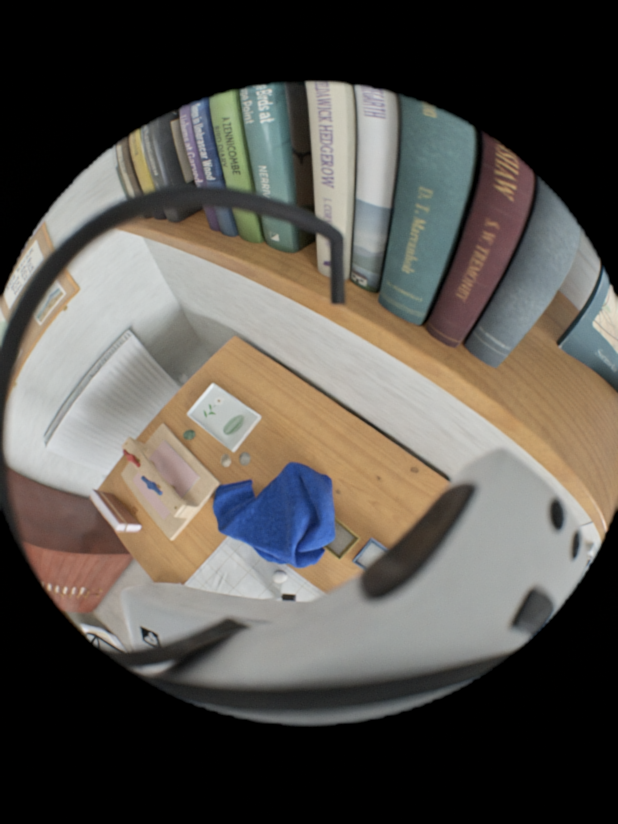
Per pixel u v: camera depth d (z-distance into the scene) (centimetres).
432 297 12.6
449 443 56.6
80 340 82.3
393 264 12.3
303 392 80.5
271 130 9.0
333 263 8.3
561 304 15.9
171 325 123.1
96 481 127.3
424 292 12.4
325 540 57.9
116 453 124.3
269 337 78.9
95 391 94.7
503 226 6.6
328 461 71.5
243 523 62.5
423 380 47.0
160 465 70.4
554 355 13.6
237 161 12.2
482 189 6.0
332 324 52.9
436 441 60.1
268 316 68.5
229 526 61.9
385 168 8.3
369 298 15.8
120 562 109.5
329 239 7.5
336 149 8.3
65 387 85.2
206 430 75.1
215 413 78.7
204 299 89.7
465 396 13.8
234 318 85.3
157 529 64.8
